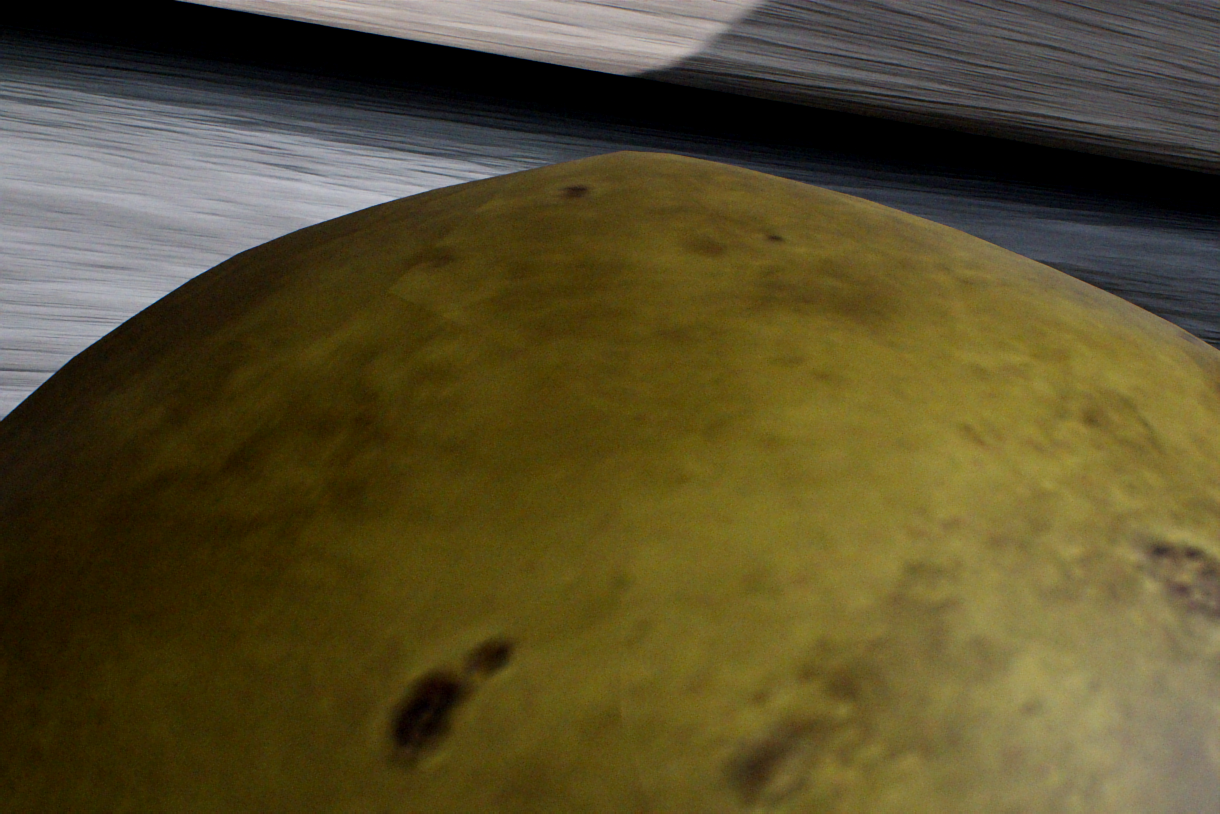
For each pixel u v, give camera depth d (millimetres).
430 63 253
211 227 228
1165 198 313
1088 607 87
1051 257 289
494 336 97
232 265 116
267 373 101
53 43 221
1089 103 279
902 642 86
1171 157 292
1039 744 85
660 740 85
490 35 235
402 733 88
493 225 105
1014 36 268
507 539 90
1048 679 86
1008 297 99
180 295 116
